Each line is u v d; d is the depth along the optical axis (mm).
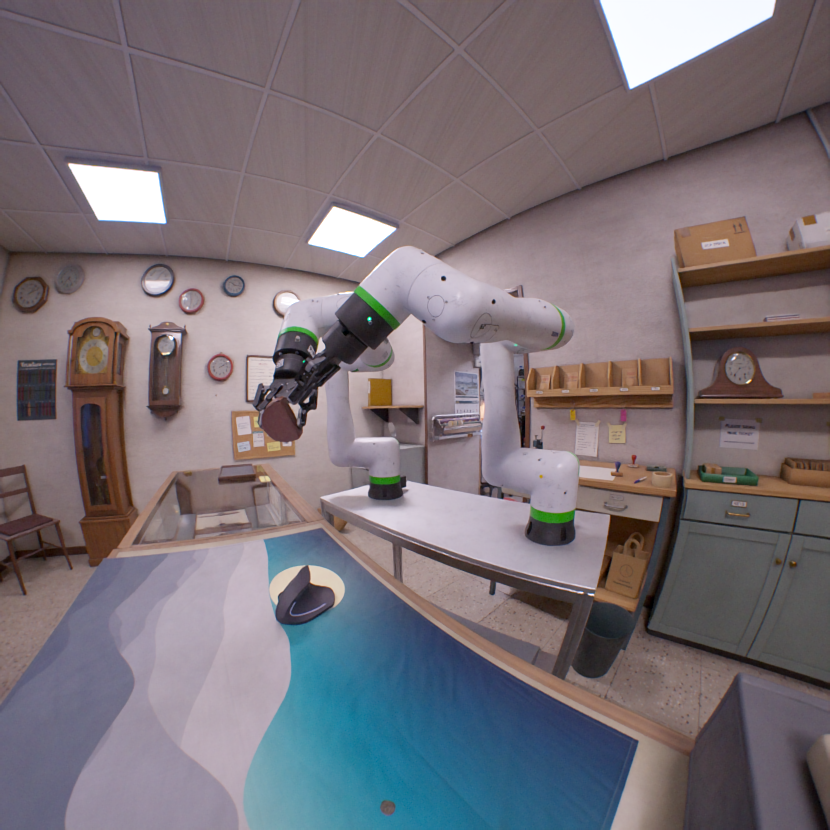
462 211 1751
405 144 1104
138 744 87
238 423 2299
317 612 350
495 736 152
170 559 424
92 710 92
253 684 202
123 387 1572
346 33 450
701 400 808
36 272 942
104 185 744
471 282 355
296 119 843
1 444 848
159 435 1838
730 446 803
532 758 121
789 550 417
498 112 835
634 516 916
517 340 520
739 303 707
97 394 1327
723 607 585
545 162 1130
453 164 1260
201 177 1047
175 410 1864
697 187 722
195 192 1152
